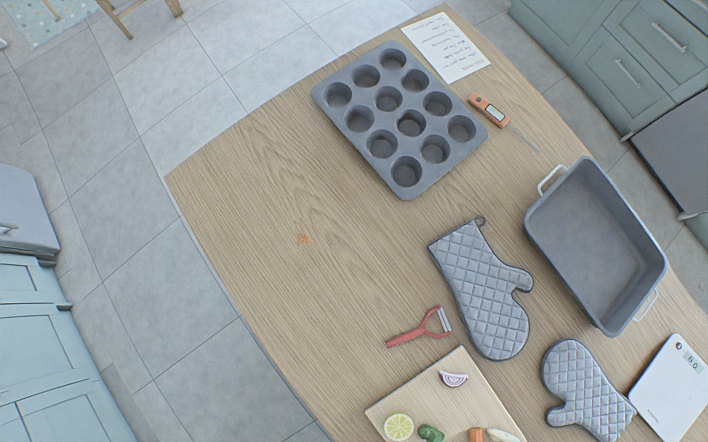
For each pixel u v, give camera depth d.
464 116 0.776
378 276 0.727
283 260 0.732
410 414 0.650
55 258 1.621
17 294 1.260
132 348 1.530
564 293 0.721
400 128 0.798
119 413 1.439
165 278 1.613
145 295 1.592
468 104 0.817
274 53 1.895
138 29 1.964
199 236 0.741
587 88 1.834
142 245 1.647
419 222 0.753
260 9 1.978
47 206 1.688
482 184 0.773
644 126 1.580
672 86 1.309
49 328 1.312
